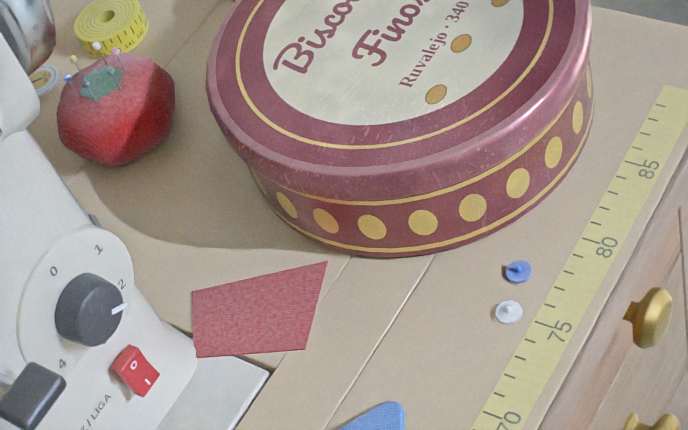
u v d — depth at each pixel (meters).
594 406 0.676
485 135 0.528
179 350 0.569
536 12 0.567
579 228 0.568
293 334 0.571
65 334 0.493
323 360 0.559
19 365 0.484
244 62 0.598
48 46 0.470
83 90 0.659
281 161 0.550
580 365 0.525
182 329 0.593
